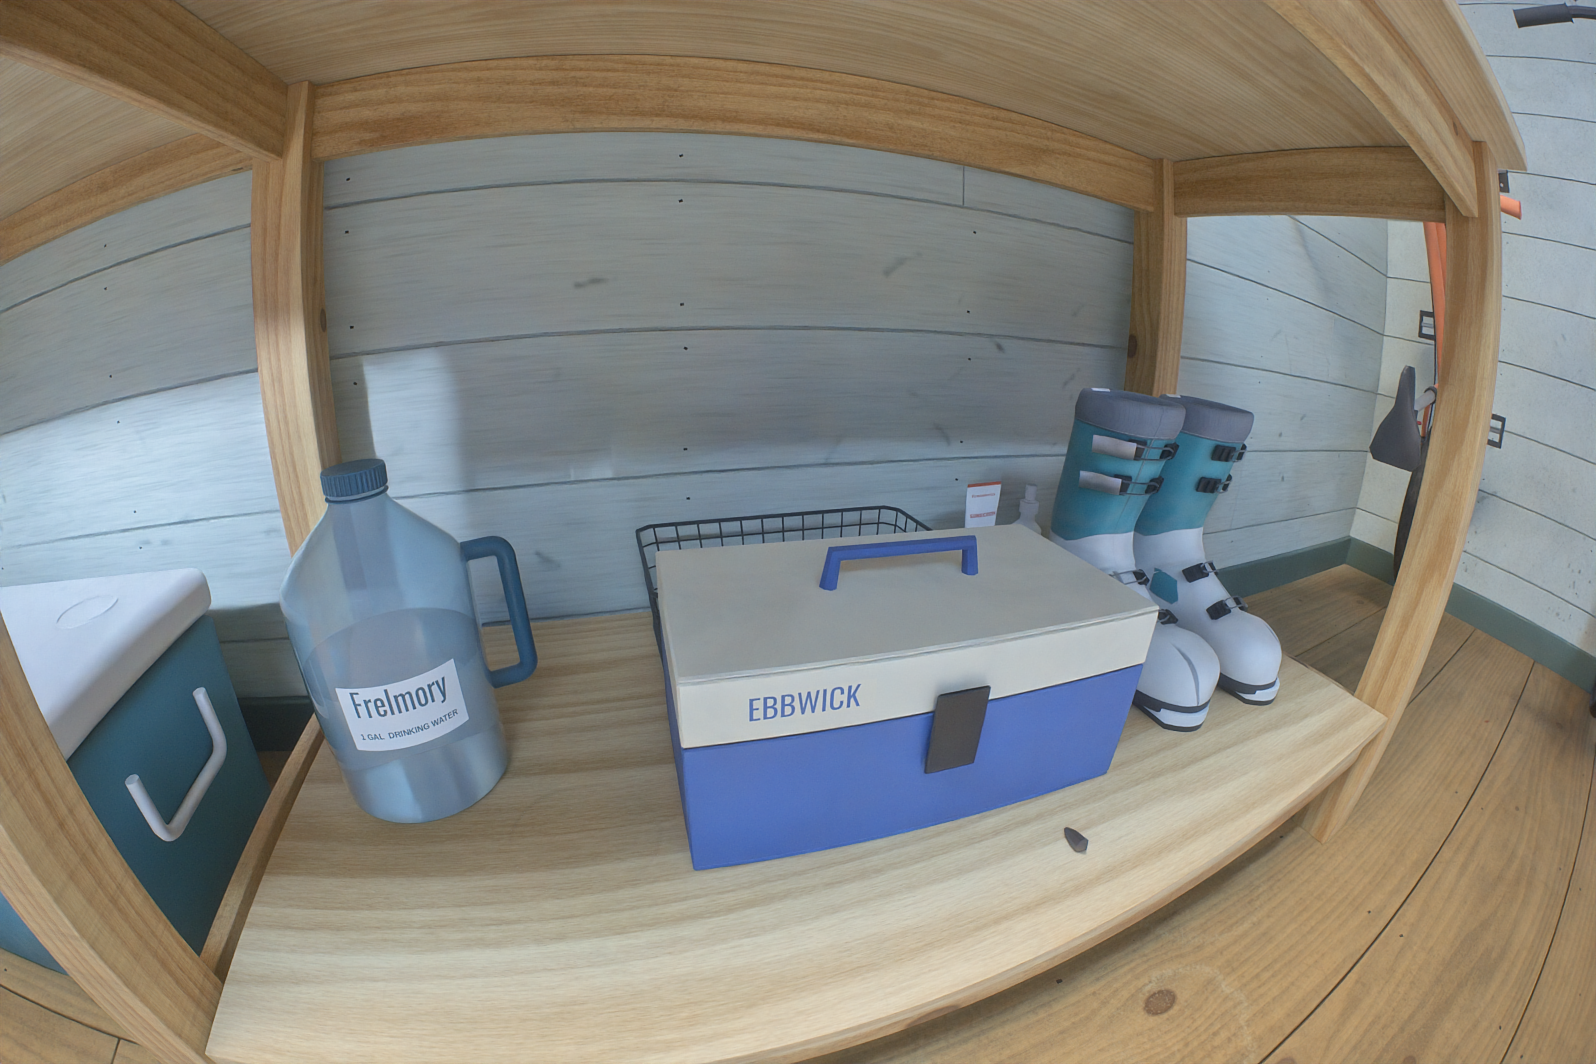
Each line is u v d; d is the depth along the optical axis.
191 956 0.205
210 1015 0.195
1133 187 0.720
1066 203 0.795
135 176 0.400
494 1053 0.241
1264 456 1.119
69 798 0.153
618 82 0.524
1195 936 0.462
